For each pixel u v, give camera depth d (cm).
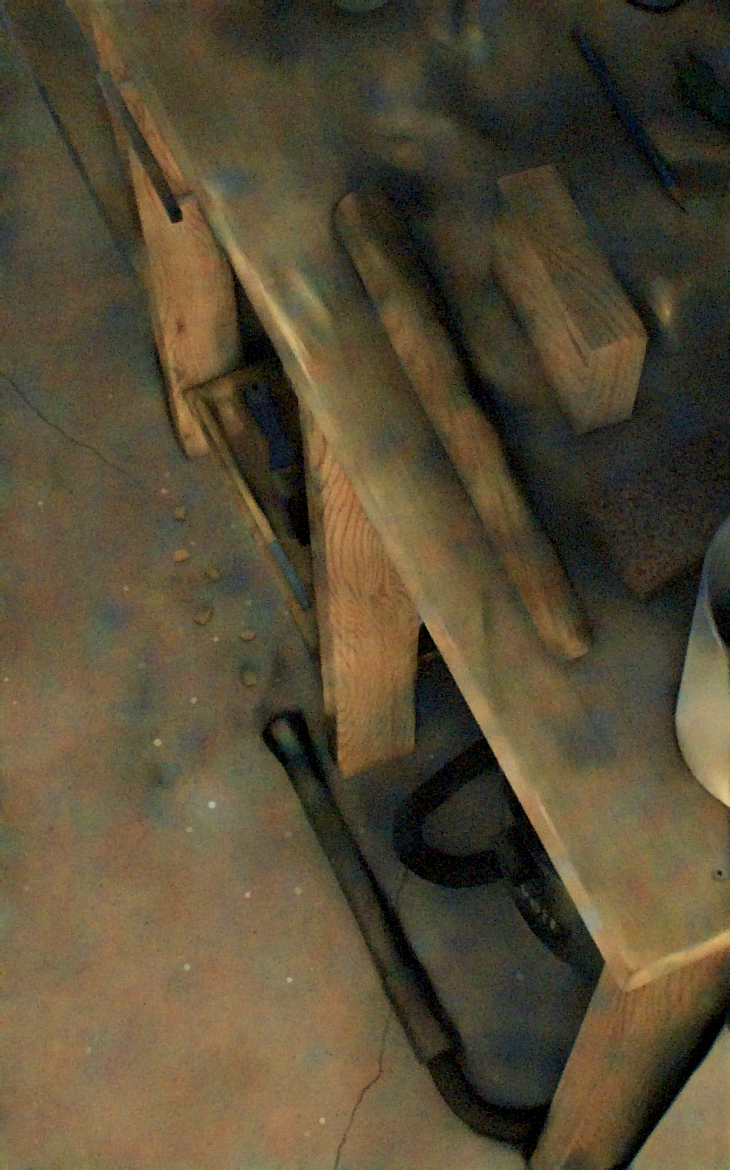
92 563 203.8
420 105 120.3
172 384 196.2
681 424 107.1
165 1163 170.7
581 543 103.1
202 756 191.6
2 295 223.2
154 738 192.8
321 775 187.3
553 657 98.1
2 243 227.4
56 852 186.5
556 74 121.5
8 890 184.5
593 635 100.1
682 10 124.3
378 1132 171.8
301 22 124.3
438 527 103.8
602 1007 113.0
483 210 115.6
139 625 199.7
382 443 106.7
